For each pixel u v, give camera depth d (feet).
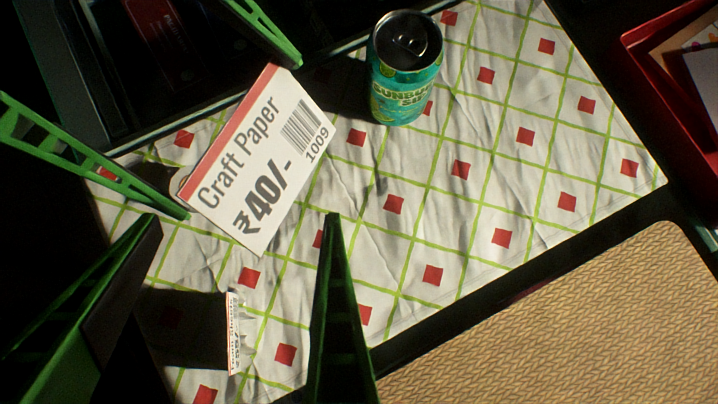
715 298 1.602
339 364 0.365
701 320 1.583
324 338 0.396
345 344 0.417
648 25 1.817
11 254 3.120
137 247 0.500
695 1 1.837
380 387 1.501
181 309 1.545
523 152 1.714
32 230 4.465
